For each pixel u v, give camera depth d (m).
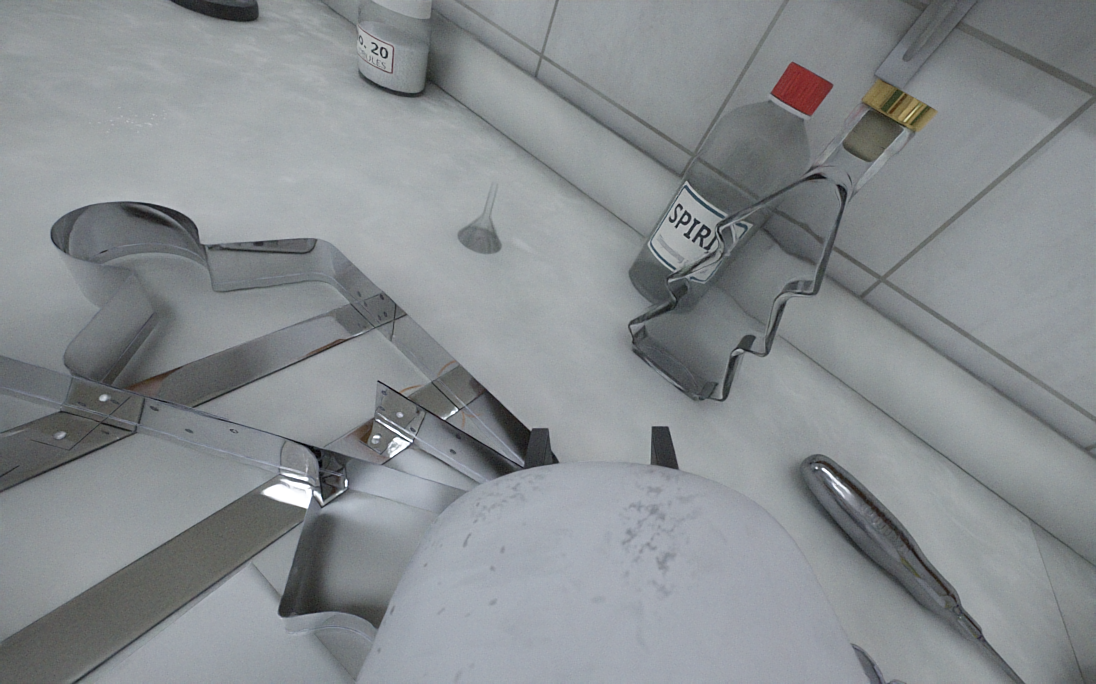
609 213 0.451
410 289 0.266
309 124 0.350
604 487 0.065
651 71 0.381
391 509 0.177
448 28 0.467
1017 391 0.332
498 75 0.457
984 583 0.281
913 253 0.331
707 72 0.357
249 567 0.147
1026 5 0.250
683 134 0.389
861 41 0.296
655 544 0.055
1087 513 0.330
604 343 0.302
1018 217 0.290
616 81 0.402
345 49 0.483
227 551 0.147
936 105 0.289
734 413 0.303
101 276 0.171
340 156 0.336
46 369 0.137
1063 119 0.260
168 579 0.137
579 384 0.266
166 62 0.334
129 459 0.155
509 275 0.314
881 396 0.378
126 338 0.172
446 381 0.216
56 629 0.121
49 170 0.226
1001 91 0.270
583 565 0.053
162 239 0.211
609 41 0.390
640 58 0.382
